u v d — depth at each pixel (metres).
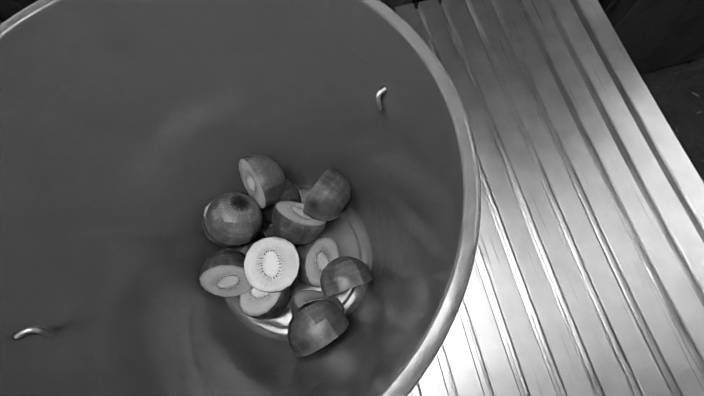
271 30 0.224
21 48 0.183
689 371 0.371
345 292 0.398
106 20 0.199
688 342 0.384
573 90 0.471
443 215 0.168
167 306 0.295
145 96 0.246
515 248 0.412
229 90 0.274
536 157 0.447
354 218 0.426
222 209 0.328
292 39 0.226
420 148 0.199
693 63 1.353
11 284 0.187
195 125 0.291
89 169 0.238
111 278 0.252
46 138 0.209
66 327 0.201
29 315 0.187
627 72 0.476
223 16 0.216
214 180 0.357
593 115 0.459
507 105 0.467
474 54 0.492
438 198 0.178
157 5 0.203
